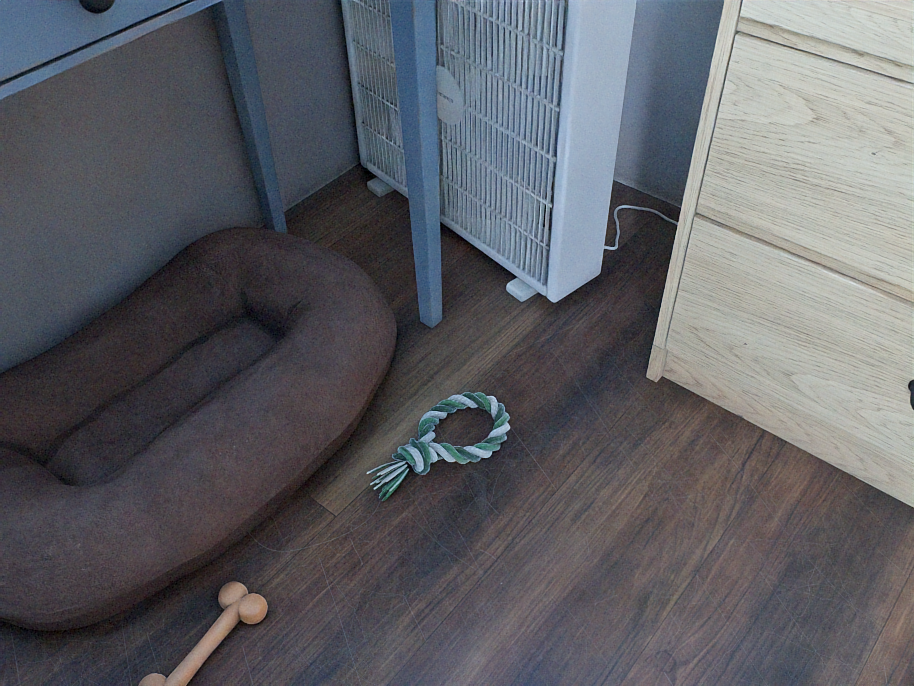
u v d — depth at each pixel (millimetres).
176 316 1230
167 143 1288
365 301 1172
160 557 948
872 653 955
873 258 901
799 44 828
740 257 1013
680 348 1177
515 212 1311
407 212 1547
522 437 1181
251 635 988
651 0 1340
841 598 1002
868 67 798
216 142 1361
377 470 1094
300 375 1065
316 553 1061
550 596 1013
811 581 1018
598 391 1236
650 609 998
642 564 1039
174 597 1024
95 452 1108
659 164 1513
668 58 1379
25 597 903
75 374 1154
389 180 1562
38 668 966
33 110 1101
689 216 1030
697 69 1357
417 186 1144
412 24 971
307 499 1117
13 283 1191
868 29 773
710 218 1021
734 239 1004
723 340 1108
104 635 992
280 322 1211
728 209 985
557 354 1290
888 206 857
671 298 1128
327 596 1020
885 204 858
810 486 1113
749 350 1089
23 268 1193
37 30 645
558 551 1055
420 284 1282
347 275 1200
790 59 836
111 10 683
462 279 1415
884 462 1075
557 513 1093
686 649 963
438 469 1146
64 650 980
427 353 1298
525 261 1382
